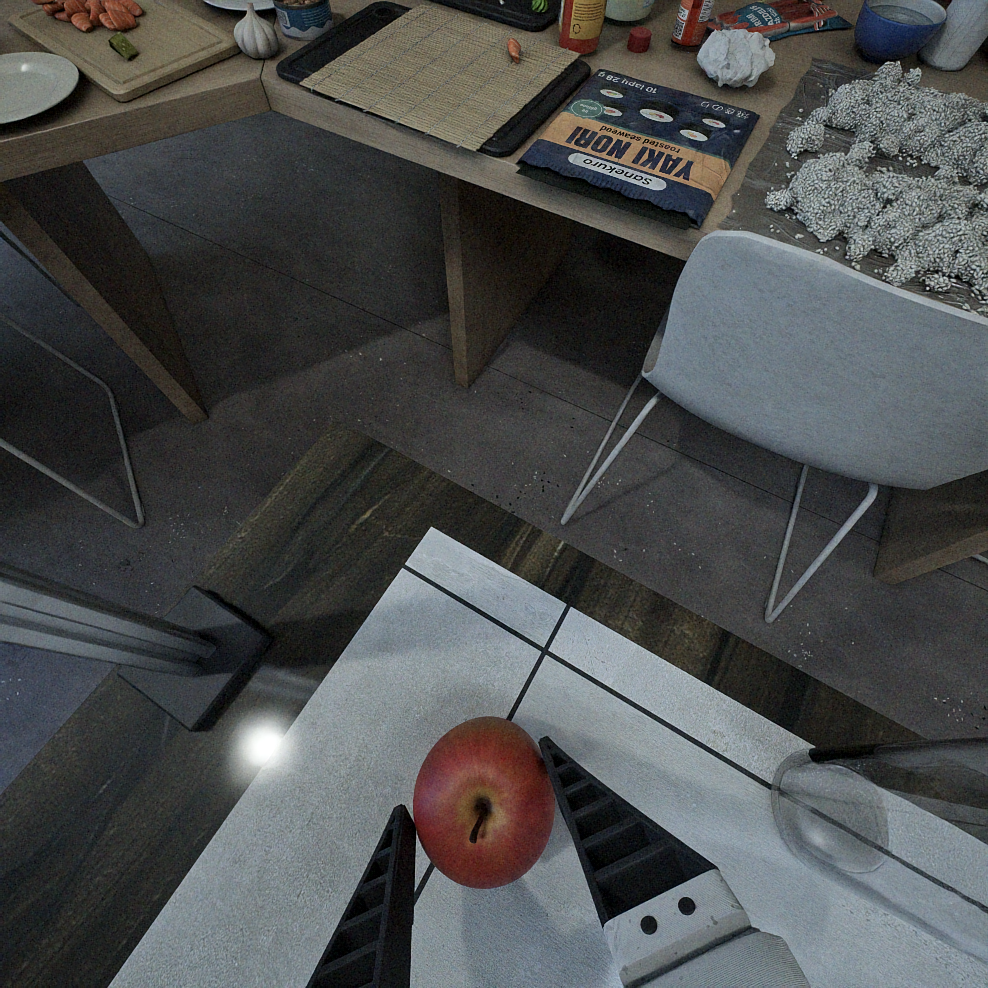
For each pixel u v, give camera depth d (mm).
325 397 1358
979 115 574
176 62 647
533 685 284
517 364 1418
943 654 1074
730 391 648
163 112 637
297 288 1542
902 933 237
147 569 1136
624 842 164
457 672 287
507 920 237
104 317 982
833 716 281
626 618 305
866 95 604
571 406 1355
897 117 584
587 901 241
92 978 228
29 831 253
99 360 1405
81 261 931
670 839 152
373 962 158
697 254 508
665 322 871
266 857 247
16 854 248
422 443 1296
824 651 1073
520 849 201
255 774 265
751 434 707
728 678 290
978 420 501
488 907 239
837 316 461
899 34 641
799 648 1076
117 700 281
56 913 238
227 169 1807
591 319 1499
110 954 232
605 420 1335
